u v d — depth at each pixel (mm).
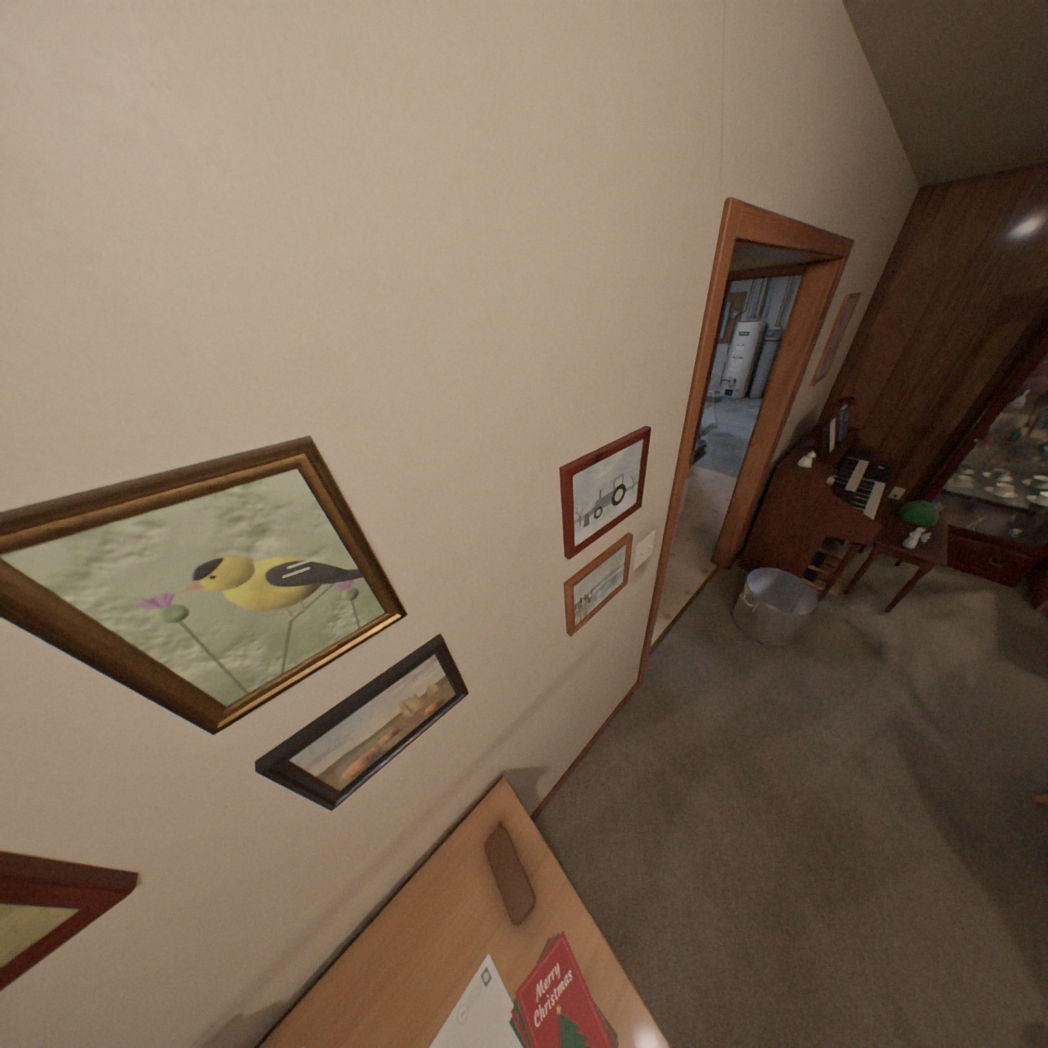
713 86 494
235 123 213
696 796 1396
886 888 1153
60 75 170
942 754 1467
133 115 188
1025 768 1408
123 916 356
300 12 214
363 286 292
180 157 204
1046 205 1753
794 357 1639
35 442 206
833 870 1196
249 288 245
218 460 262
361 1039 590
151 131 194
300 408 294
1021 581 2258
